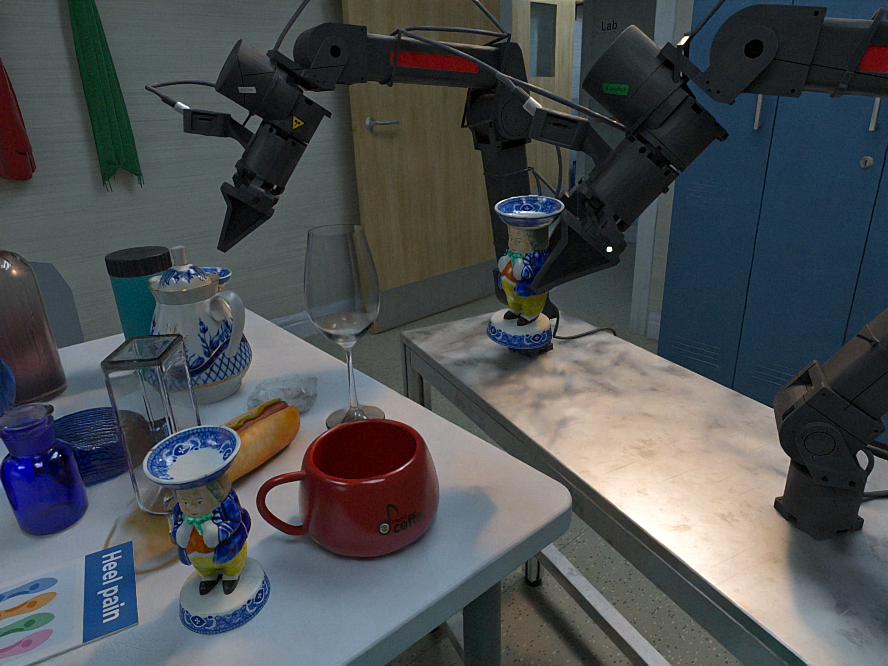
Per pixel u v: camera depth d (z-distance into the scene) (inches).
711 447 27.28
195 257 99.65
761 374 78.93
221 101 96.08
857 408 19.64
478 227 128.71
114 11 83.70
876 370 19.14
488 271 134.35
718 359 83.11
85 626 16.91
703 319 83.26
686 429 28.79
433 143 114.53
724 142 74.89
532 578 54.82
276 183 27.43
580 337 40.10
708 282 81.29
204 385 28.45
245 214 26.88
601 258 20.44
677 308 85.87
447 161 118.07
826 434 19.86
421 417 27.63
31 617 17.28
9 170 78.10
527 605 53.59
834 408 19.83
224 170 99.15
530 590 55.20
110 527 21.07
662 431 28.70
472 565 18.79
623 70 18.86
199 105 94.07
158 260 31.08
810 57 16.90
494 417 31.48
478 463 24.01
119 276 30.55
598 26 171.47
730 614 19.22
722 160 75.65
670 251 84.37
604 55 18.92
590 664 47.85
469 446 25.20
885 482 24.47
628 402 31.49
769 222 73.31
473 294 132.81
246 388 31.06
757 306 77.10
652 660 41.83
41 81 80.35
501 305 130.76
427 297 123.38
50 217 84.91
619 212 20.20
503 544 19.62
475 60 27.09
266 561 19.25
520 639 50.26
